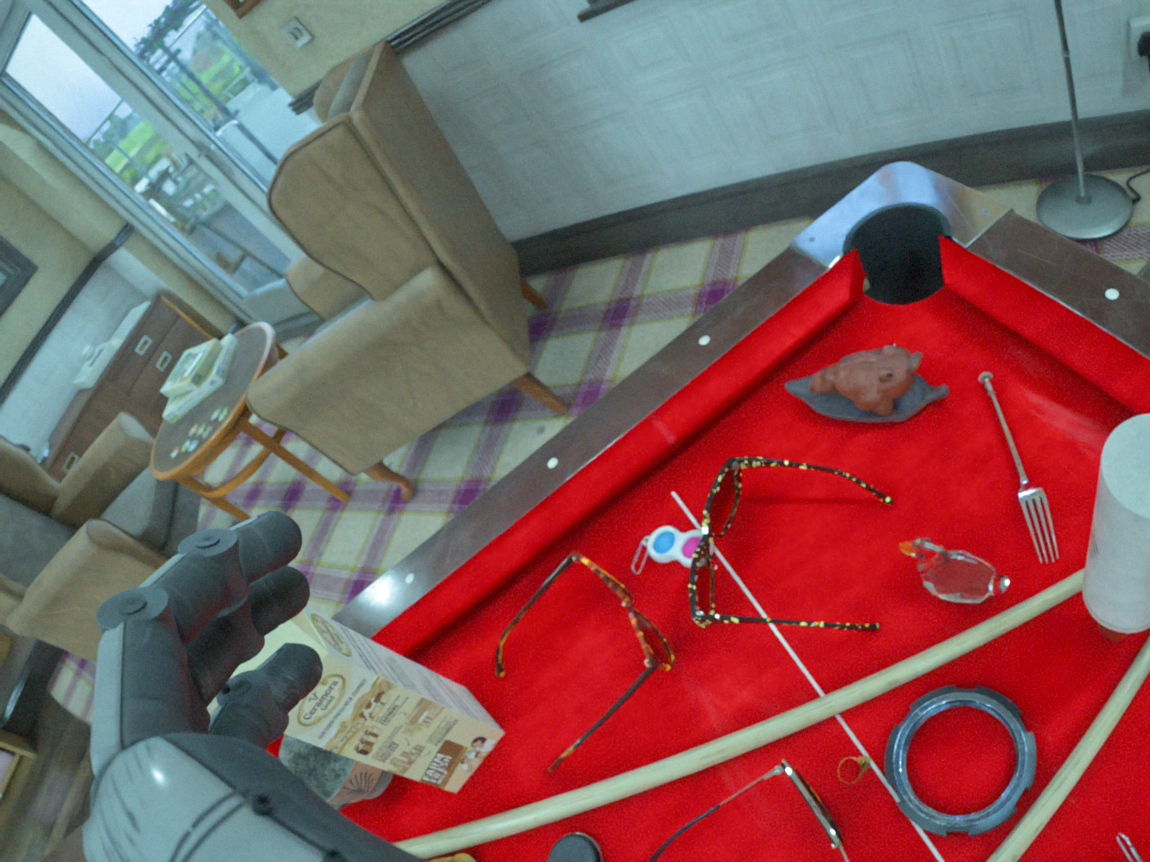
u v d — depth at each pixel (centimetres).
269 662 17.1
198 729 12.5
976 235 58.1
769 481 61.0
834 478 57.6
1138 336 44.6
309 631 48.6
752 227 203.6
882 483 54.9
